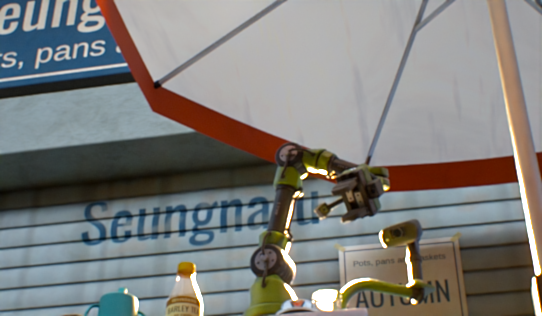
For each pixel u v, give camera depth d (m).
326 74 2.955
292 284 3.342
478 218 3.344
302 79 2.953
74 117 3.654
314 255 3.386
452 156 3.200
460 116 3.091
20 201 3.782
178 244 3.522
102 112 3.641
